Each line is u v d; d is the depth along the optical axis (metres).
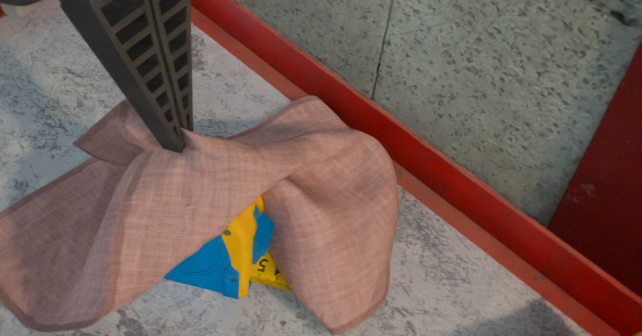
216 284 0.459
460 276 0.490
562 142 0.573
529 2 0.535
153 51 0.373
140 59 0.367
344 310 0.444
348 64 0.706
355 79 0.709
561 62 0.540
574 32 0.521
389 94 0.685
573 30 0.521
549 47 0.541
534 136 0.589
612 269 0.586
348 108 0.558
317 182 0.469
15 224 0.487
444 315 0.470
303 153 0.428
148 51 0.370
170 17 0.393
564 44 0.531
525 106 0.581
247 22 0.597
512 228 0.495
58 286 0.460
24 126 0.542
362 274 0.447
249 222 0.426
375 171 0.481
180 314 0.457
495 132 0.616
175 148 0.409
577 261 0.469
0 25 0.608
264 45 0.596
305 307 0.466
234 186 0.401
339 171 0.478
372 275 0.453
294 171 0.422
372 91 0.700
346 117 0.565
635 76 0.495
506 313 0.475
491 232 0.512
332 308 0.441
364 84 0.703
